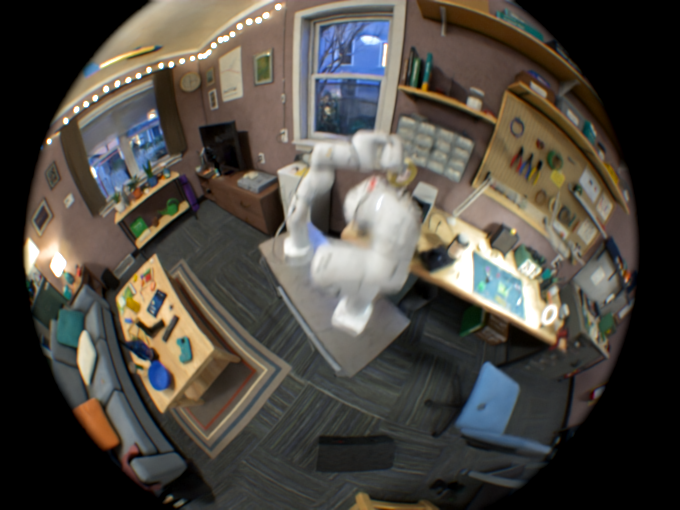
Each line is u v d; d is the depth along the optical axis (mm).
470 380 865
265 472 414
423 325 1243
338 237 1824
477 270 707
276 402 831
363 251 286
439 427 649
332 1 302
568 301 442
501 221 806
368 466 432
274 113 1193
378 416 785
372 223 274
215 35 590
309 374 992
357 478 427
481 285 637
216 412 680
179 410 580
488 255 786
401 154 466
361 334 625
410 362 1046
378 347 589
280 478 395
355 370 530
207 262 1550
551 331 392
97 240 808
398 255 250
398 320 664
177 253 1591
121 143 753
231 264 1559
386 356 1089
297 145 1316
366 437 664
